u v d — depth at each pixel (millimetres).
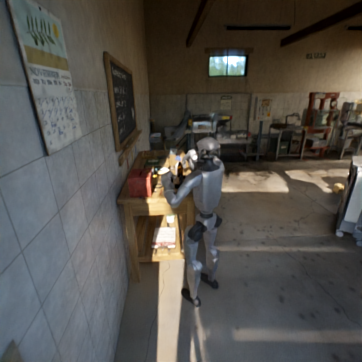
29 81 573
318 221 2714
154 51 4895
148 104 4936
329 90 5478
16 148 528
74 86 886
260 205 3130
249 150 5933
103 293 1158
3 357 458
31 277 566
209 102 5388
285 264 2037
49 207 665
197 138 5709
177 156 2450
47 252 645
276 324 1507
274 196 3398
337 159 5244
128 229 1644
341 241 2340
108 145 1373
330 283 1825
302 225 2637
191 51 4944
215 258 1690
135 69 2870
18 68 548
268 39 4961
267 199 3305
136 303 1678
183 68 5066
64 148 778
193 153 1629
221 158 5492
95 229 1071
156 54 4920
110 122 1446
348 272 1934
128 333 1466
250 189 3664
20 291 523
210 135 5390
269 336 1433
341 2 4785
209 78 5182
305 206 3080
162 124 5511
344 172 4376
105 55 1326
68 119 795
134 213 1601
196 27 3471
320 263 2042
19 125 542
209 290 1779
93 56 1155
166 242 1896
